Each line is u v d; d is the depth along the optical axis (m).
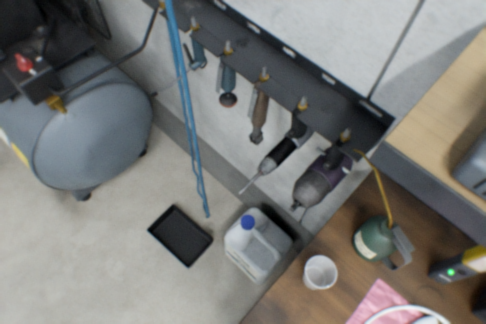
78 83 0.980
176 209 1.651
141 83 1.606
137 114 1.269
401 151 0.340
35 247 1.572
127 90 1.220
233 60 0.762
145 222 1.643
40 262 1.543
